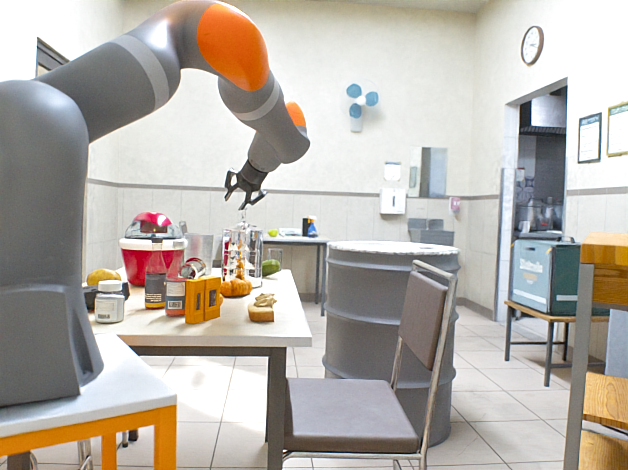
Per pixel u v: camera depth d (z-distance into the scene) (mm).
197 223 5050
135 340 990
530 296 3029
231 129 5038
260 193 1409
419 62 5149
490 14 4807
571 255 2823
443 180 5210
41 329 603
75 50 3753
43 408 591
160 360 3085
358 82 5112
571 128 3444
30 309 594
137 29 816
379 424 1230
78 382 657
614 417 1271
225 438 2071
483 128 4924
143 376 723
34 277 641
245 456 1925
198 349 1053
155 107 821
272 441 1070
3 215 609
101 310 1062
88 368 703
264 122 1131
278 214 5106
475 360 3310
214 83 5008
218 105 5019
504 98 4490
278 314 1211
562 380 2924
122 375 724
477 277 4951
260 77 974
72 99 752
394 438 1166
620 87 2928
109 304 1063
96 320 1075
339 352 2127
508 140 4500
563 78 3566
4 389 580
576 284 2832
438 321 1187
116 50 755
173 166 5011
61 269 672
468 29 5172
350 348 2076
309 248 5143
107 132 803
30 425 557
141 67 764
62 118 638
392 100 5144
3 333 578
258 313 1117
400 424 1233
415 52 5142
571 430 817
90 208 4222
